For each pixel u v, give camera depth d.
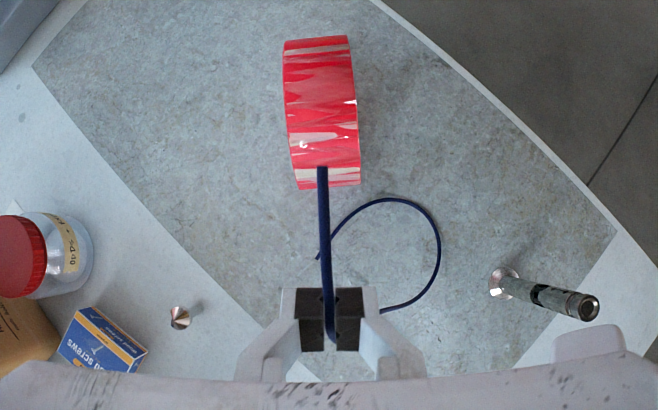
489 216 0.380
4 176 0.402
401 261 0.379
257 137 0.394
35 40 0.417
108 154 0.398
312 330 0.133
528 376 0.097
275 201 0.388
